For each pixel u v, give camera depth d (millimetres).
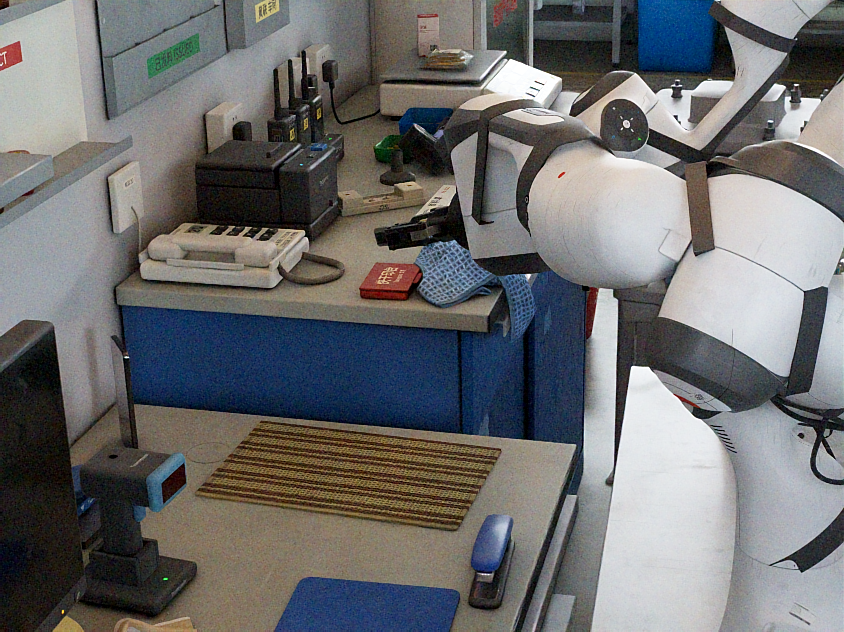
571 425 3307
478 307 2072
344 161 2772
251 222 2349
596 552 3220
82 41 2043
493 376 2255
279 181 2310
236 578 1749
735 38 1867
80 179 2066
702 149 1926
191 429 2121
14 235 1901
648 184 1158
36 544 1450
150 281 2198
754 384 1119
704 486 1930
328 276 2173
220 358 2190
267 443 2068
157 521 1878
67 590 1521
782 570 1481
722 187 1148
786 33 1852
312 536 1835
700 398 1130
